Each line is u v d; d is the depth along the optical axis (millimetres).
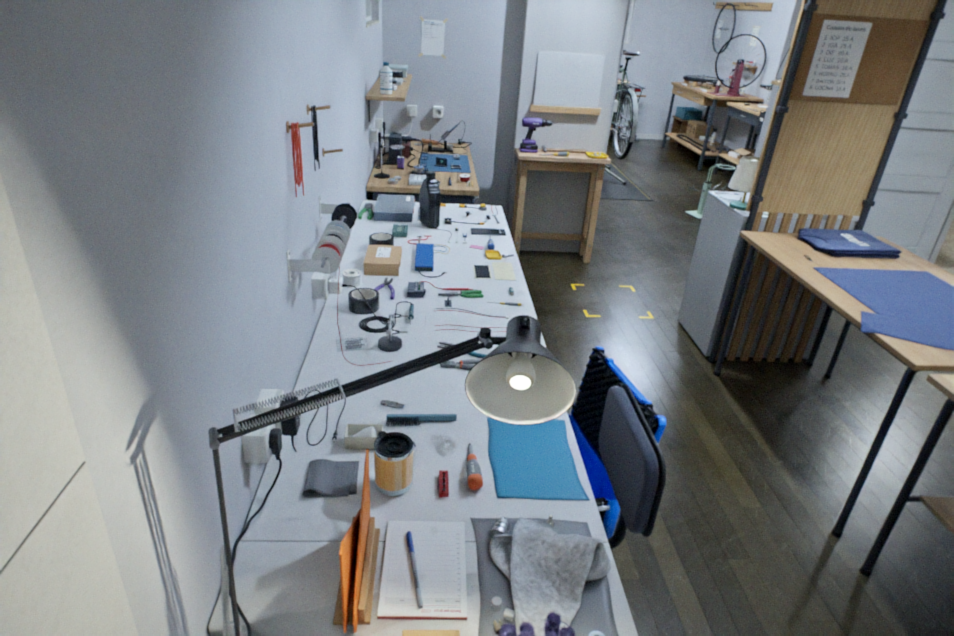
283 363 1476
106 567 625
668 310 3857
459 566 1105
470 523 1206
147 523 766
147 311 750
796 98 2701
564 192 4460
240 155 1099
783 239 2817
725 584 2018
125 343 697
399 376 789
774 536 2217
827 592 2012
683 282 4274
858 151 2829
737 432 2761
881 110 2747
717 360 3330
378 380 784
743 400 2995
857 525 2289
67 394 587
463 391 1612
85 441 620
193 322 899
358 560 995
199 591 953
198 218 907
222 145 1003
